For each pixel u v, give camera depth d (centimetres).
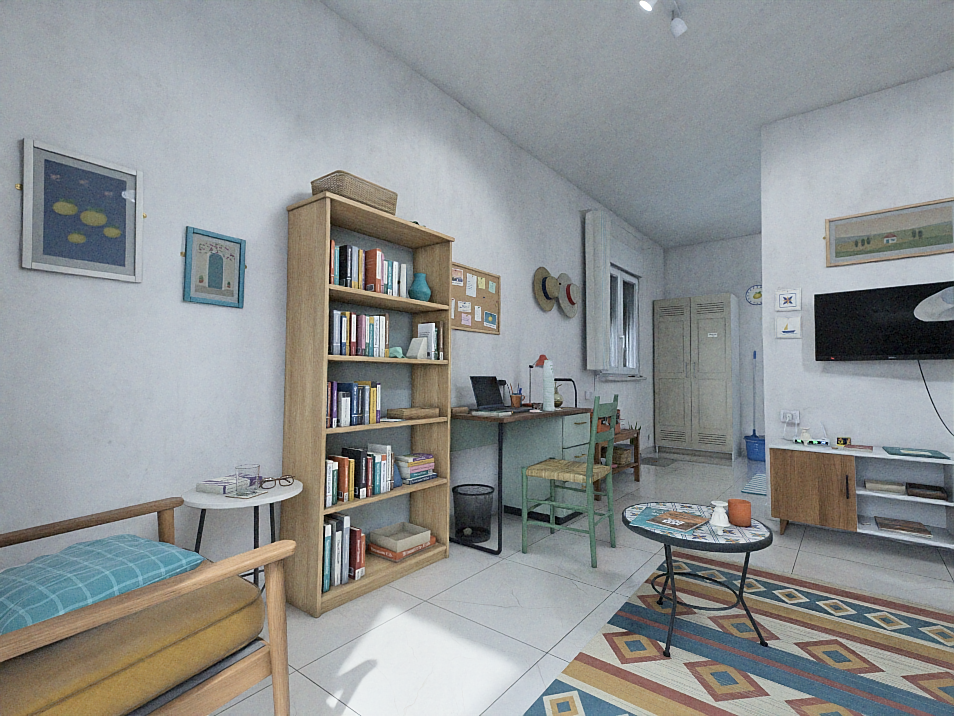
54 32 156.6
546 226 406.1
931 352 275.2
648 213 525.9
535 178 393.0
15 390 146.9
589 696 145.5
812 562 255.2
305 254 206.1
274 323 211.0
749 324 601.1
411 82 281.7
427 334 253.9
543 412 294.7
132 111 171.9
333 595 197.3
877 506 296.5
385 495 220.0
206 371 188.5
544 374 311.9
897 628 190.1
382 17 243.3
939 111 289.1
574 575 232.5
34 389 150.1
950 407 280.6
